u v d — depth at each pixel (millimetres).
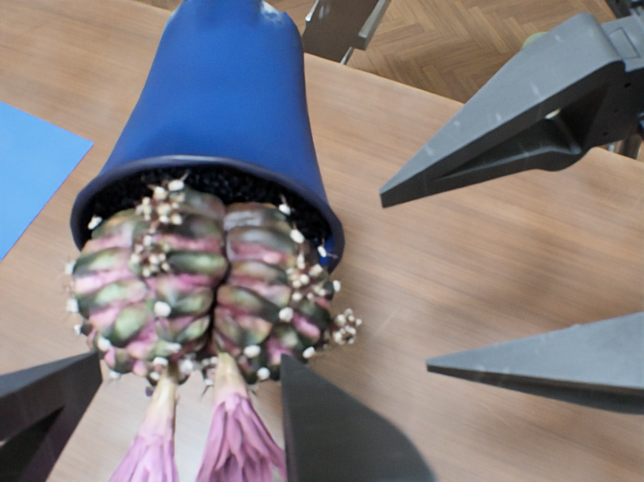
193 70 176
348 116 467
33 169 441
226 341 146
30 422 111
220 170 158
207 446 125
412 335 384
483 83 1450
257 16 204
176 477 146
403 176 161
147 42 503
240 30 195
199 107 163
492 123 150
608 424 358
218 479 128
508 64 153
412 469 72
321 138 456
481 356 133
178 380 158
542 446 352
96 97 474
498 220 424
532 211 428
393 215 425
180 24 202
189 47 186
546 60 147
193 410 361
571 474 345
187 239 137
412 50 1498
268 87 181
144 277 135
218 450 120
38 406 114
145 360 146
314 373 120
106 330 141
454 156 157
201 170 158
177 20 205
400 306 393
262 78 181
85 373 134
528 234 419
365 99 475
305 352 155
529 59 150
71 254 409
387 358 377
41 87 479
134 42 503
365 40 613
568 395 140
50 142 452
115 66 490
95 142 453
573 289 400
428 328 386
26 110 468
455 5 1577
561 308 393
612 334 119
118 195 165
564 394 140
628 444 353
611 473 345
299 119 186
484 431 356
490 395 366
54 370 120
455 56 1491
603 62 139
